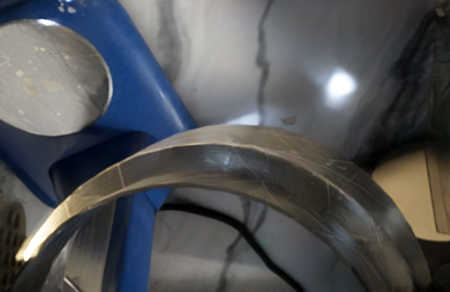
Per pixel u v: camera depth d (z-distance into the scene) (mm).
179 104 414
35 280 124
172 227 512
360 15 392
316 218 110
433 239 395
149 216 402
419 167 433
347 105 437
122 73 390
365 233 118
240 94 429
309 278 560
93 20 366
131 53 382
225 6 386
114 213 376
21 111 405
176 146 126
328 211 119
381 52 410
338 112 441
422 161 436
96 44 376
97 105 404
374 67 417
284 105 436
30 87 394
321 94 431
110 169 128
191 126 426
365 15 392
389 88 429
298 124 447
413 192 420
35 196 462
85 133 419
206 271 550
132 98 402
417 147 444
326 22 395
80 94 398
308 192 120
